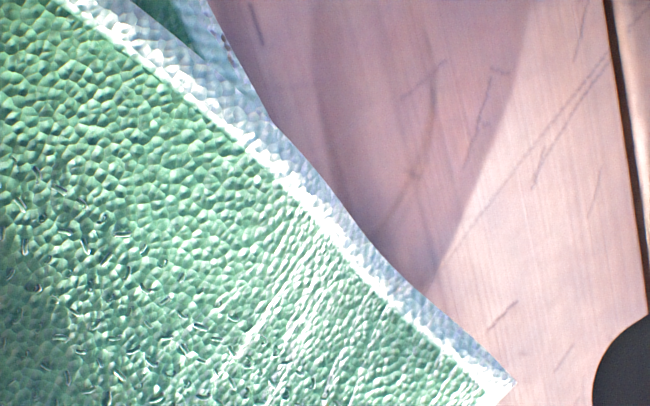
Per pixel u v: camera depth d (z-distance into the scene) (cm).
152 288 18.9
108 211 18.0
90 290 18.3
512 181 25.2
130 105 17.5
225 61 19.0
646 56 26.8
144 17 17.0
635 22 26.2
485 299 25.8
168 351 19.6
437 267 24.6
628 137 27.9
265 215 19.5
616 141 27.1
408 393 23.1
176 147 18.2
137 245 18.5
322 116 21.4
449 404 23.8
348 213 20.9
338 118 21.7
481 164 24.4
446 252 24.6
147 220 18.4
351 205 22.5
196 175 18.5
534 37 24.3
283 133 21.0
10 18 15.9
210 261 19.2
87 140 17.4
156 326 19.3
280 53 20.4
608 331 29.1
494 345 26.5
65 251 17.9
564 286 27.5
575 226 27.0
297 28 20.5
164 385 19.8
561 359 28.2
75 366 18.6
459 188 24.3
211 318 19.8
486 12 23.2
